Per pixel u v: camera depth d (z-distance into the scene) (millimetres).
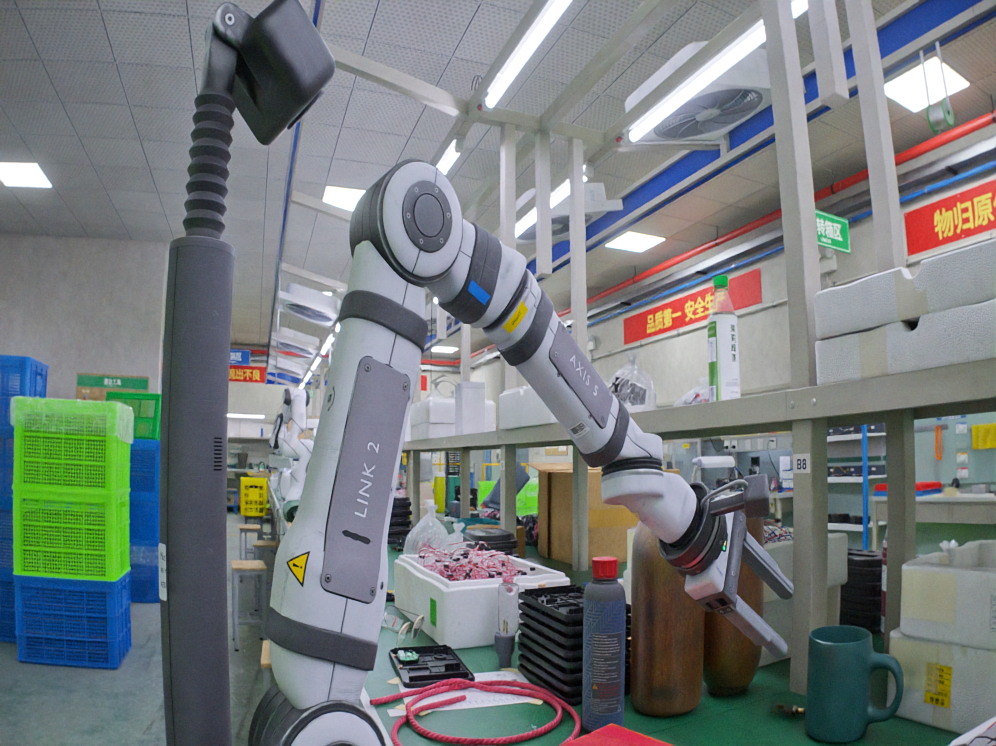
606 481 582
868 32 1025
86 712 2605
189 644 406
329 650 378
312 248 8127
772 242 6660
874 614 1081
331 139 5302
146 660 3516
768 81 1899
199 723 403
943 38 1464
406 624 1162
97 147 5019
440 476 4381
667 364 8623
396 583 1499
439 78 4457
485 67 4334
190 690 403
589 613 793
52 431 3237
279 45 454
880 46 1693
